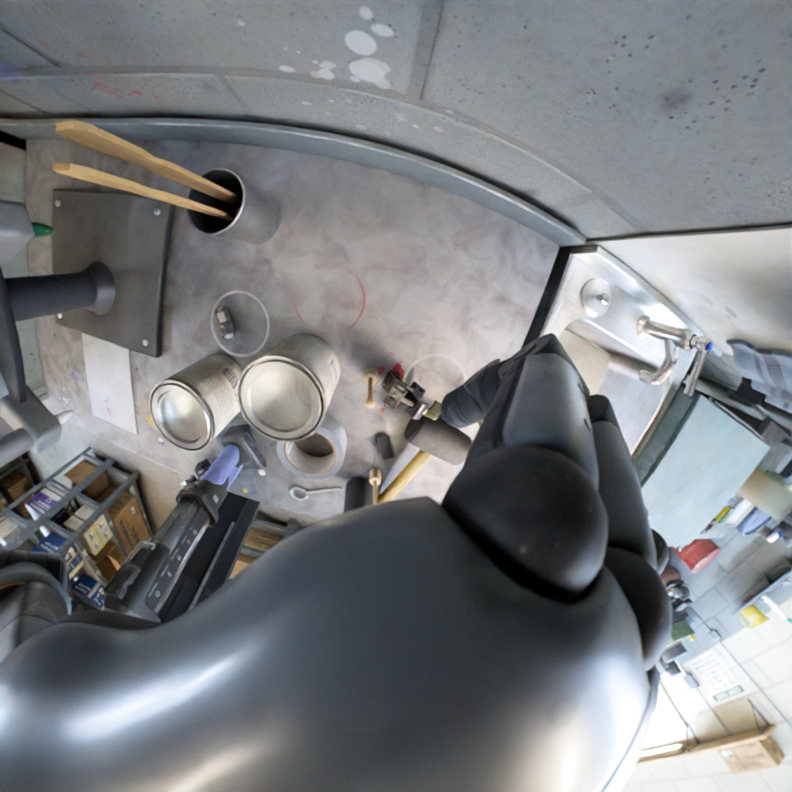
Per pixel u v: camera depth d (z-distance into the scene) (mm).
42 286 217
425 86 145
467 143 212
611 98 90
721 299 208
